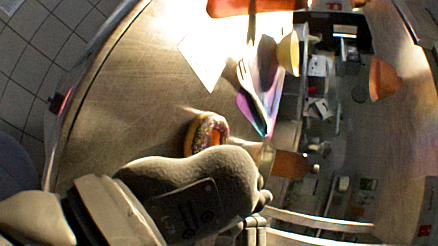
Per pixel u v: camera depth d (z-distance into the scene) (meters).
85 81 0.135
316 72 2.009
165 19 0.208
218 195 0.090
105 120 0.161
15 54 0.355
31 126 0.499
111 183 0.064
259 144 0.437
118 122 0.176
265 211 0.494
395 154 0.322
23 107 0.449
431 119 0.162
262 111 0.522
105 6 0.765
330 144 1.642
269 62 0.581
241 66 0.382
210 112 0.296
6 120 0.352
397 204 0.227
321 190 1.851
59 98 0.221
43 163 0.557
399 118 0.329
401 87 0.317
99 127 0.155
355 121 1.982
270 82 0.609
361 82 2.127
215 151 0.103
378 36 0.483
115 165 0.174
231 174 0.098
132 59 0.180
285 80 2.773
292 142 1.711
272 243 0.210
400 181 0.252
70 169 0.124
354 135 1.919
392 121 0.381
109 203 0.051
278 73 0.694
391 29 0.338
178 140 0.264
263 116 0.536
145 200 0.072
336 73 2.322
